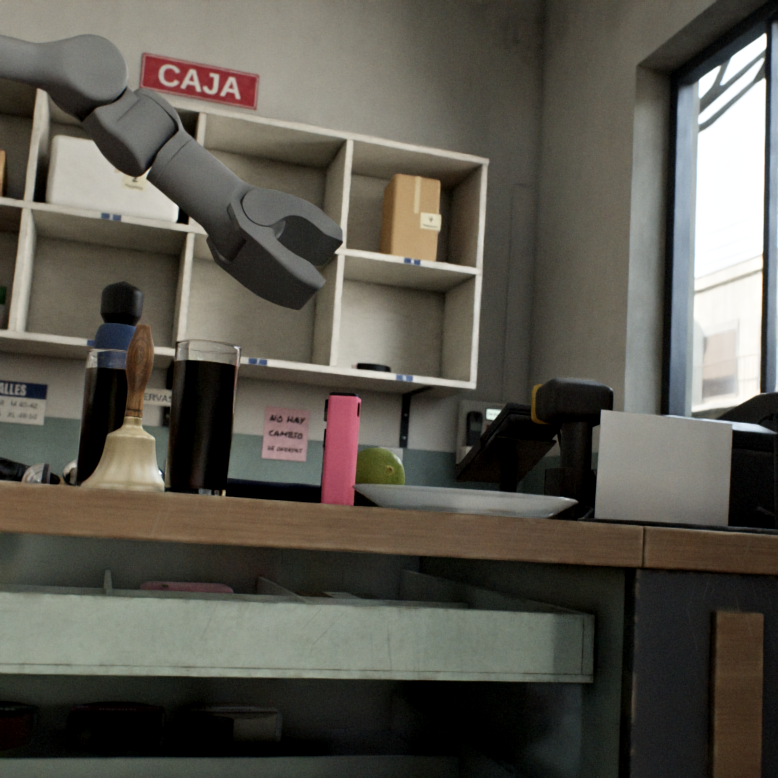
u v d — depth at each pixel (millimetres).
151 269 2708
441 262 2975
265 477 2749
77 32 2726
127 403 896
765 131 2187
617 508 927
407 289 2932
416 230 2732
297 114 2895
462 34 3091
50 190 2402
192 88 2804
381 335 2891
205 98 2813
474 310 2707
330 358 2567
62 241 2645
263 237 979
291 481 2770
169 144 975
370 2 3007
